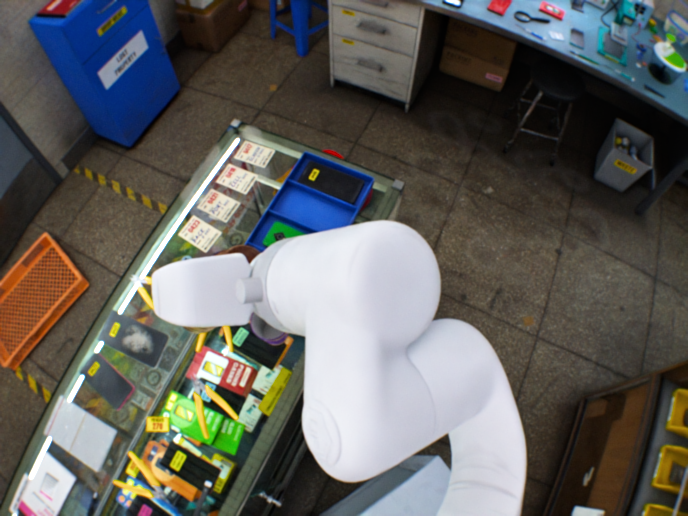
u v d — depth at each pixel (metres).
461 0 1.671
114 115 2.023
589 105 2.453
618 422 1.317
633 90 1.503
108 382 0.842
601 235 2.064
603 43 1.584
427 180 2.190
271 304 0.301
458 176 2.201
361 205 1.005
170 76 2.290
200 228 0.999
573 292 1.937
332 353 0.234
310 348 0.252
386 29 1.934
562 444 1.655
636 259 2.007
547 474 1.606
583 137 2.335
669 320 1.866
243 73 2.531
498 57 2.237
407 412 0.233
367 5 1.853
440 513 0.301
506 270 1.986
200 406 0.825
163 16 2.373
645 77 1.531
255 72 2.532
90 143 2.310
